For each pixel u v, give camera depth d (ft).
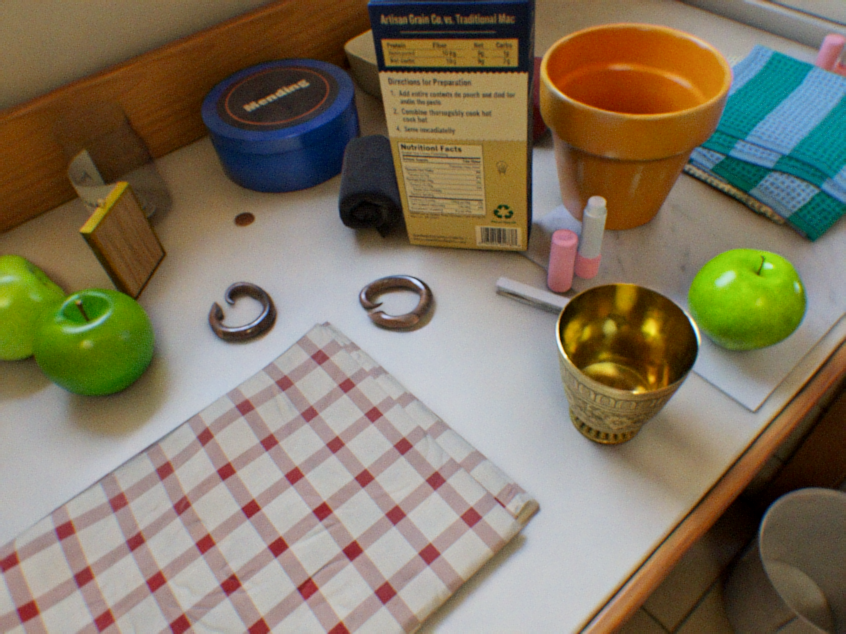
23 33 1.777
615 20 2.648
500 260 1.765
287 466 1.370
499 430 1.418
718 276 1.390
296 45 2.299
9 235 1.974
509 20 1.281
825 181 1.734
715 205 1.844
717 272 1.398
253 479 1.354
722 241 1.746
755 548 3.330
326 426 1.429
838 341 1.518
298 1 2.208
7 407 1.541
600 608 1.170
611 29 1.713
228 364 1.586
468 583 1.207
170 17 2.020
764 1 2.486
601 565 1.213
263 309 1.657
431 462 1.349
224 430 1.417
